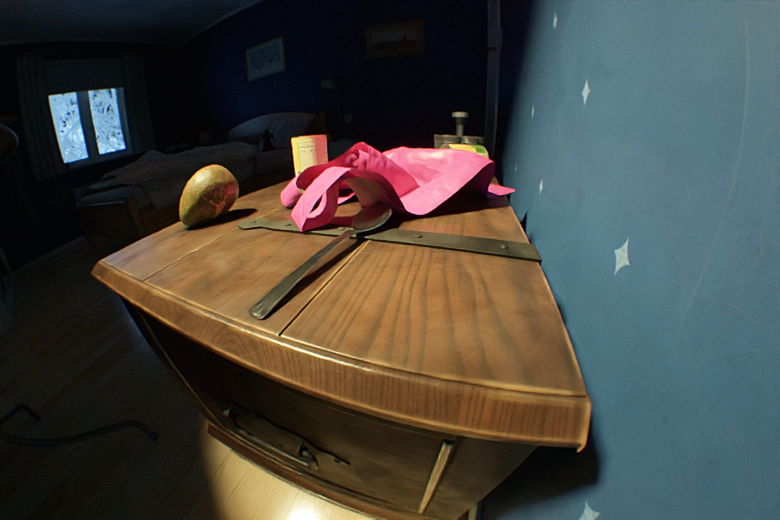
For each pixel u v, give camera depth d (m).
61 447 0.284
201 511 0.308
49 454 0.249
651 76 0.095
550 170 0.320
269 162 1.834
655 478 0.065
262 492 0.374
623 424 0.105
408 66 1.998
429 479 0.178
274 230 0.267
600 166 0.178
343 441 0.186
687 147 0.078
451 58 1.864
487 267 0.187
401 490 0.227
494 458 0.131
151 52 2.025
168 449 0.405
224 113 2.727
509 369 0.104
